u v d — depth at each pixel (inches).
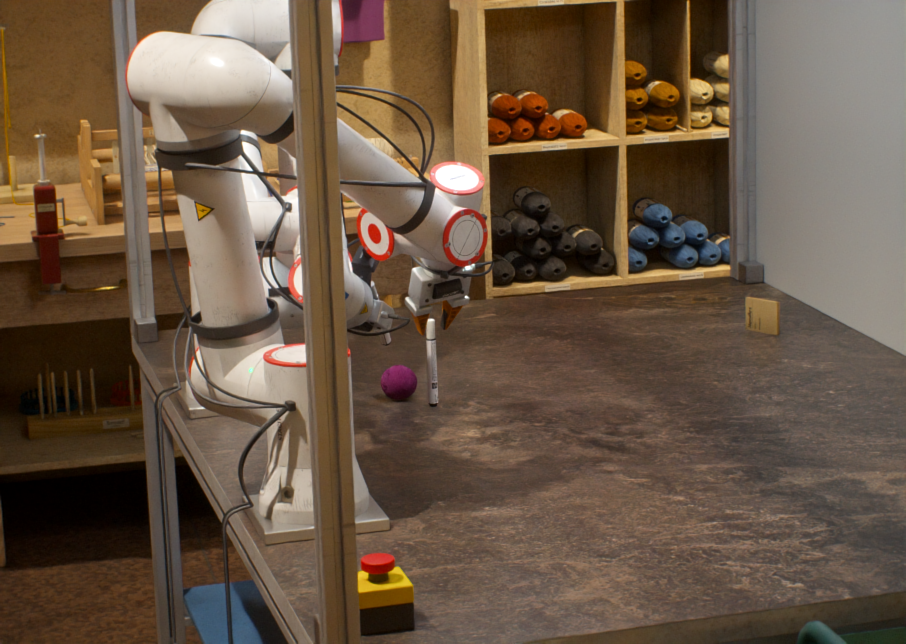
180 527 212.58
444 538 118.93
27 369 225.86
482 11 216.35
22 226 202.35
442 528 120.50
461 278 133.94
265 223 131.35
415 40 227.65
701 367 150.29
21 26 218.60
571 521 120.88
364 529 120.04
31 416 211.72
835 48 157.49
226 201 120.40
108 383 228.02
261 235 131.43
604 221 229.38
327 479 100.38
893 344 152.93
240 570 200.60
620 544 117.09
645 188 236.07
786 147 167.25
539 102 220.53
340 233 98.17
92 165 201.73
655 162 235.71
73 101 221.25
